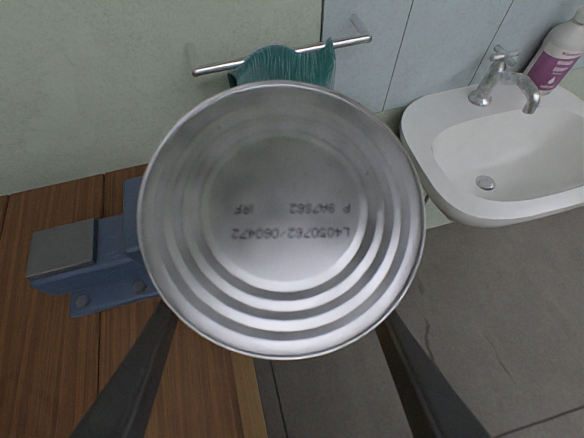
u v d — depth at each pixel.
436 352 1.175
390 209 0.087
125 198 0.369
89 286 0.407
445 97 0.701
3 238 0.472
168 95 0.554
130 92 0.531
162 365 0.094
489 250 1.366
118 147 0.618
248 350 0.077
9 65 0.450
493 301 1.259
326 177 0.088
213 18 0.469
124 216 0.357
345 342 0.078
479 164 0.755
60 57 0.459
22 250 0.461
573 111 0.666
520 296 1.264
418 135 0.648
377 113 0.725
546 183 0.694
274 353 0.077
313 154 0.090
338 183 0.088
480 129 0.689
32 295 0.427
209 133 0.090
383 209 0.087
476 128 0.683
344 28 0.527
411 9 0.529
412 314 1.246
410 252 0.085
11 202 0.505
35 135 0.552
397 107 0.716
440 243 1.391
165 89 0.543
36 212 0.493
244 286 0.080
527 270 1.316
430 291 1.288
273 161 0.088
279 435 1.066
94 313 0.412
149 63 0.499
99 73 0.492
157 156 0.088
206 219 0.083
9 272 0.445
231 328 0.077
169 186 0.085
